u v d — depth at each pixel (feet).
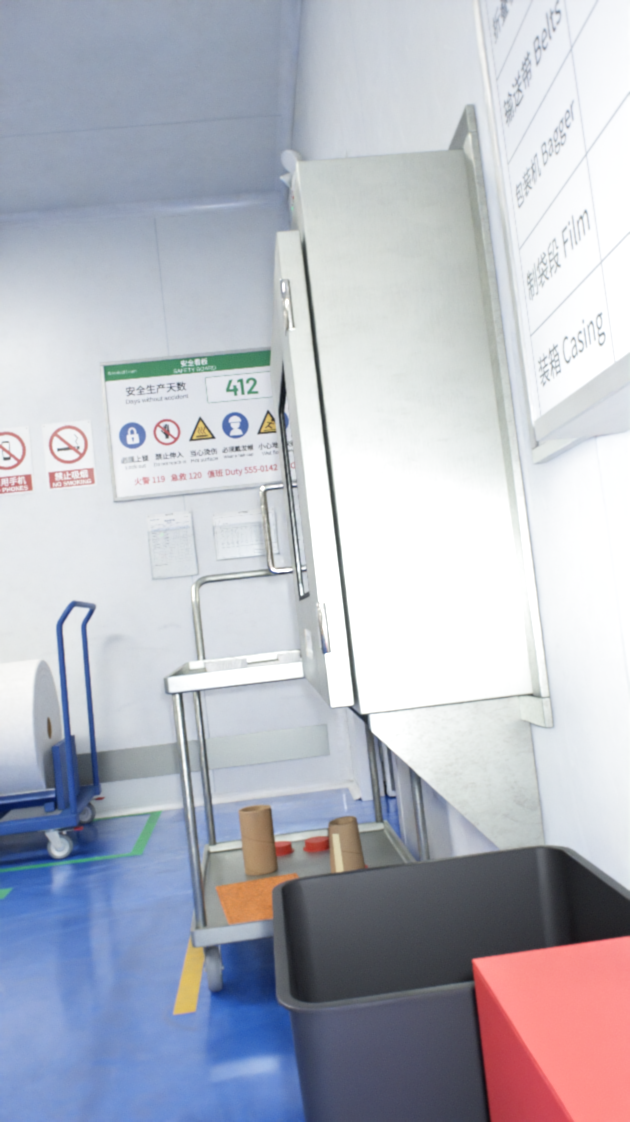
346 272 4.200
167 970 7.579
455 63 4.391
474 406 4.198
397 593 4.121
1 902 10.183
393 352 4.190
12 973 7.904
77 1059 6.130
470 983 2.310
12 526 14.661
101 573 14.703
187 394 14.938
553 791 4.116
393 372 4.184
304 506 4.367
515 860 3.456
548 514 3.773
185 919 8.870
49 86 11.526
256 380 15.024
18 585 14.609
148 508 14.815
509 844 4.314
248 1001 6.774
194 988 7.122
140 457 14.825
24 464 14.724
